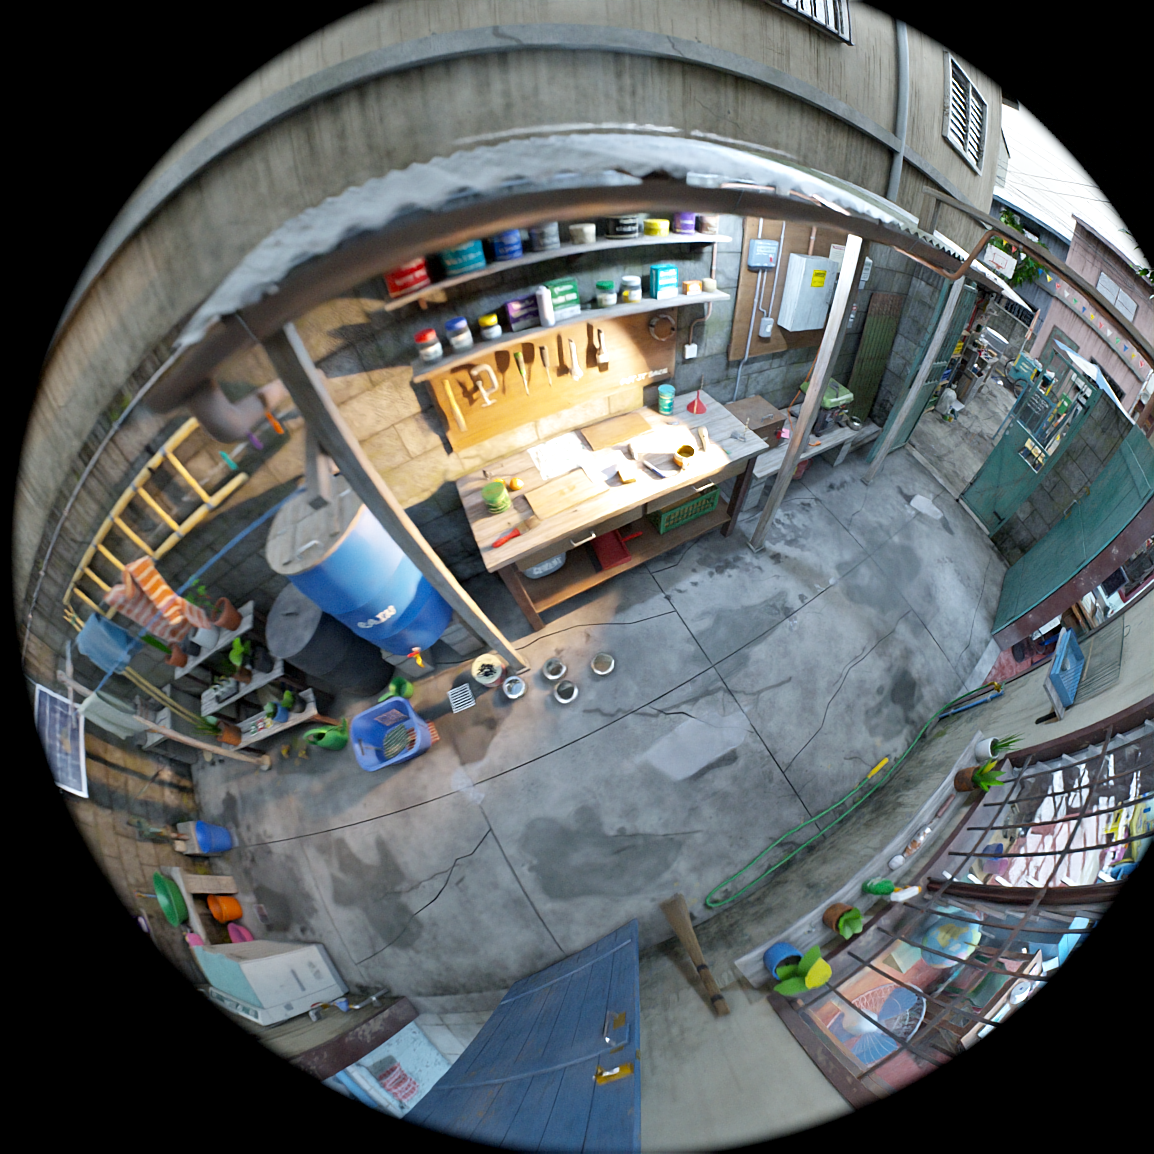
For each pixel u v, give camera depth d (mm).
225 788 1373
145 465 605
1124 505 641
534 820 1581
